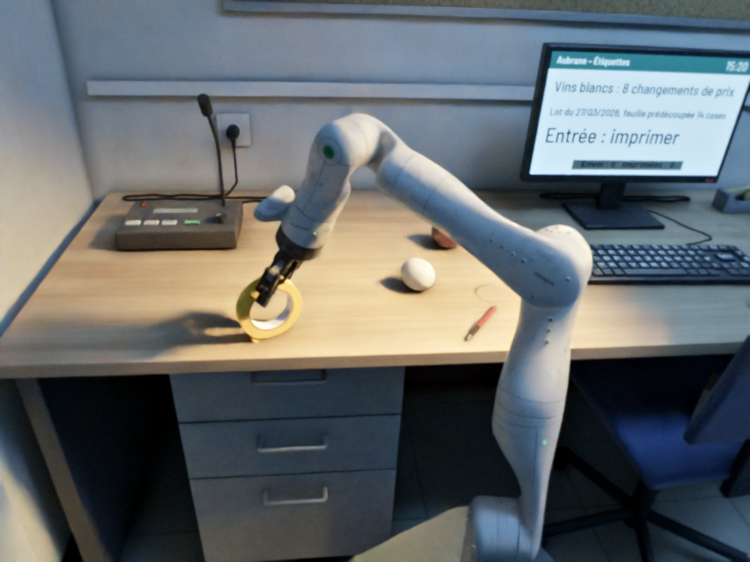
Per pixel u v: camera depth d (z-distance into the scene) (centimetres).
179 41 139.2
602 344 103.7
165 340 100.1
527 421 75.1
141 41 138.3
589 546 151.2
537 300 68.6
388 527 133.7
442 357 100.7
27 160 120.1
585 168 144.1
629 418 124.9
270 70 144.9
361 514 130.2
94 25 135.4
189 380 105.4
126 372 95.7
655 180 147.8
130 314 106.5
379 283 119.4
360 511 129.6
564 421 191.4
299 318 107.4
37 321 103.4
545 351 75.4
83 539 125.7
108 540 135.1
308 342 101.1
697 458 115.4
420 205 73.0
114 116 146.8
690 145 143.6
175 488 162.5
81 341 98.9
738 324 111.0
